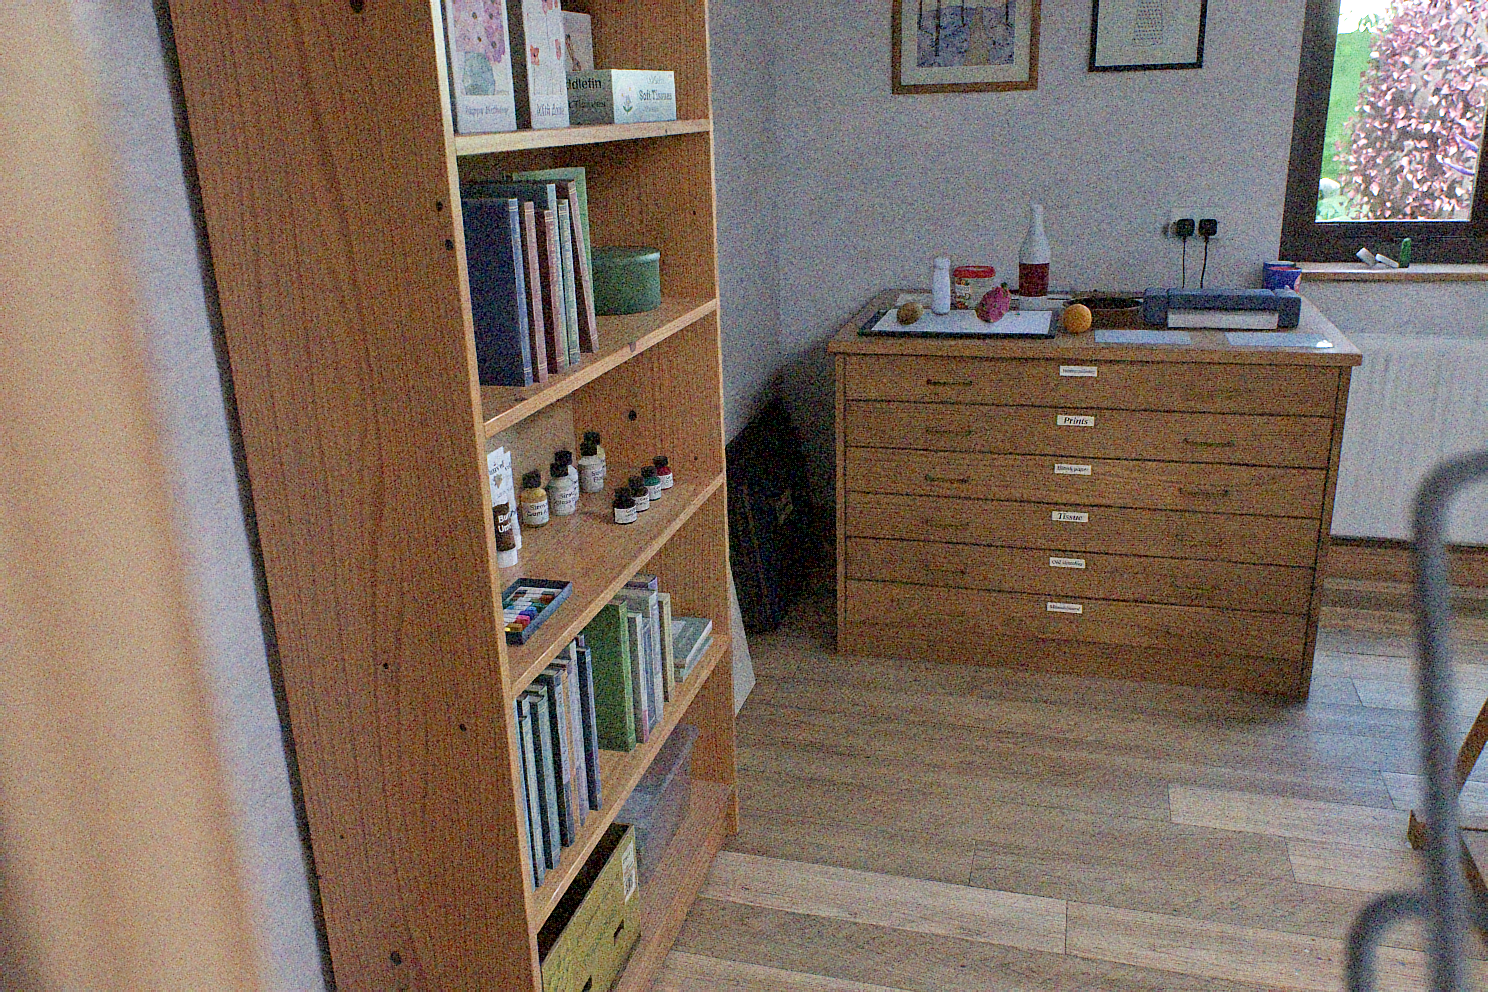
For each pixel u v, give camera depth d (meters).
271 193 1.244
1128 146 3.381
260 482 1.365
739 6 3.190
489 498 1.304
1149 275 3.473
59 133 0.080
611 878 1.790
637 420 2.182
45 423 0.079
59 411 0.080
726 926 2.145
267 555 1.396
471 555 1.317
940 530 2.995
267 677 1.453
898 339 2.893
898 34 3.437
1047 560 2.942
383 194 1.209
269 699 1.459
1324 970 1.992
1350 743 2.675
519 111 1.533
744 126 3.300
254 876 1.451
